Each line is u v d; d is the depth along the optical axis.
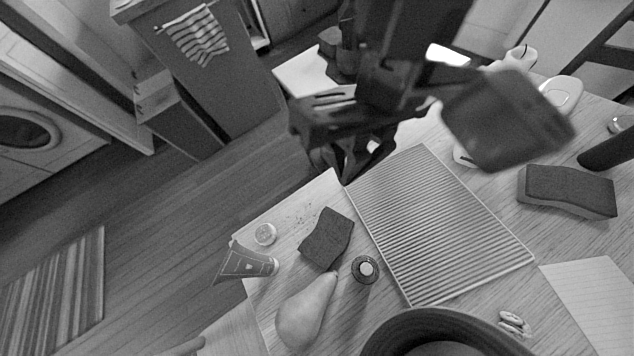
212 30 1.005
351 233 0.343
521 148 0.079
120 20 0.842
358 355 0.218
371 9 0.098
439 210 0.334
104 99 1.558
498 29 1.266
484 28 1.317
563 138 0.081
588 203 0.275
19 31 1.167
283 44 2.207
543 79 0.416
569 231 0.286
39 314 1.236
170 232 1.323
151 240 1.326
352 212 0.369
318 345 0.286
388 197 0.364
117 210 1.530
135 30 0.905
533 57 0.315
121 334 1.072
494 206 0.322
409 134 0.424
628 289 0.245
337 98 0.150
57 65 1.326
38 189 1.897
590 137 0.341
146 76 1.428
